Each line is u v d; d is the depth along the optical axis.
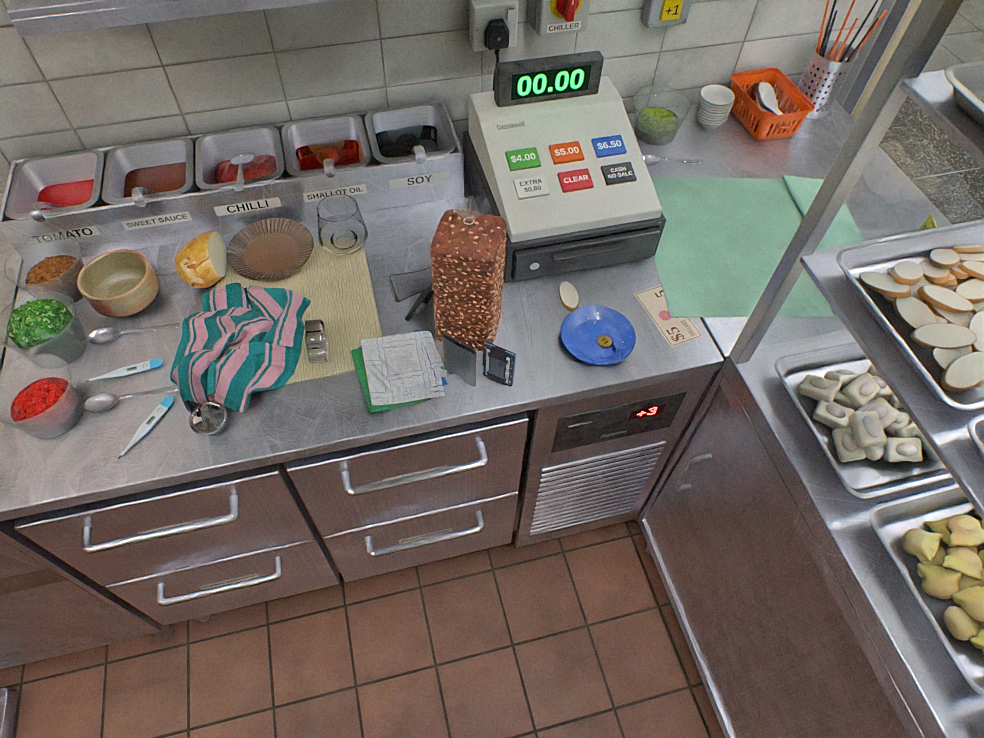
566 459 1.312
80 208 1.164
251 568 1.368
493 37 1.227
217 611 1.524
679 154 1.440
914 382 0.775
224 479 1.068
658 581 1.765
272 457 1.016
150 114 1.255
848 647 0.955
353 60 1.269
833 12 1.407
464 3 1.232
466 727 1.561
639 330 1.159
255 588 1.465
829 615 0.986
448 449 1.154
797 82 1.578
